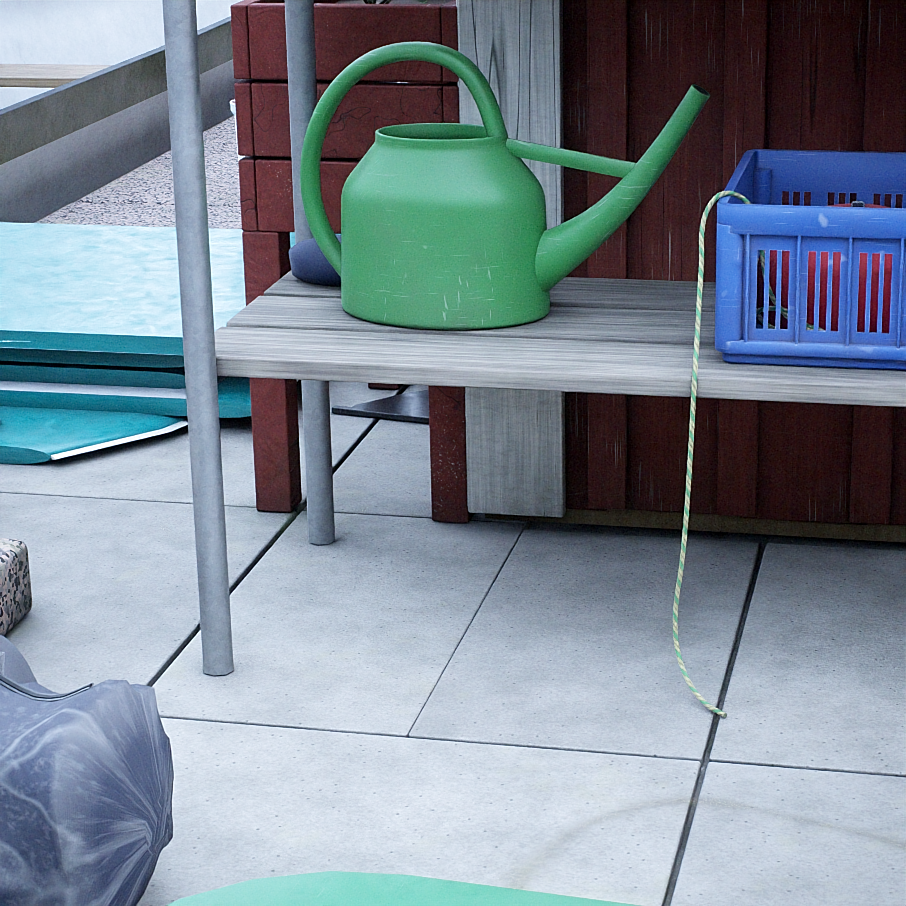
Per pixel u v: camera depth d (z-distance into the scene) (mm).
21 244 3425
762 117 2350
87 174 4650
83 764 1595
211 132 5108
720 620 2294
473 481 2543
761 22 2320
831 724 2051
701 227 2011
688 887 1771
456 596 2372
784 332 2021
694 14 2346
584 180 2429
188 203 2035
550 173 2409
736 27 2327
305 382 2469
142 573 2454
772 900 1749
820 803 1903
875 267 2050
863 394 1975
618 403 2487
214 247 3376
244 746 2034
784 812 1889
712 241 2419
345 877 544
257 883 542
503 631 2278
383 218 2162
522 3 2357
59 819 1572
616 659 2205
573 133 2416
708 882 1778
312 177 2234
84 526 2602
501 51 2379
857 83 2331
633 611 2322
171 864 1826
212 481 2122
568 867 1807
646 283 2340
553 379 2036
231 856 1836
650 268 2444
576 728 2056
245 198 2516
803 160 2231
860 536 2502
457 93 2422
